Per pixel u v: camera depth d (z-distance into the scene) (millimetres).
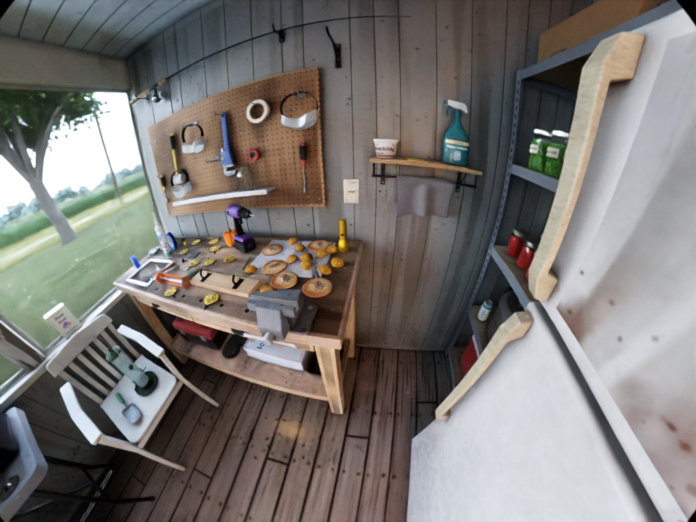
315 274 854
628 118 79
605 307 127
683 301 52
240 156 894
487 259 959
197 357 1163
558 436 141
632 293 96
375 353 1521
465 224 932
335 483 760
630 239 100
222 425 990
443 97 633
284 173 923
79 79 389
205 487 640
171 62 598
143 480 560
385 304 1297
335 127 794
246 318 661
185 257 1025
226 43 564
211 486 653
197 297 743
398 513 600
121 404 621
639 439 58
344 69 633
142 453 505
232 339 1292
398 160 717
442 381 1265
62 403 436
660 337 66
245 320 653
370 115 742
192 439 862
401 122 736
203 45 560
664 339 62
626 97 74
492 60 479
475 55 488
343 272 864
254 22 507
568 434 129
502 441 247
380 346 1541
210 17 475
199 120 786
